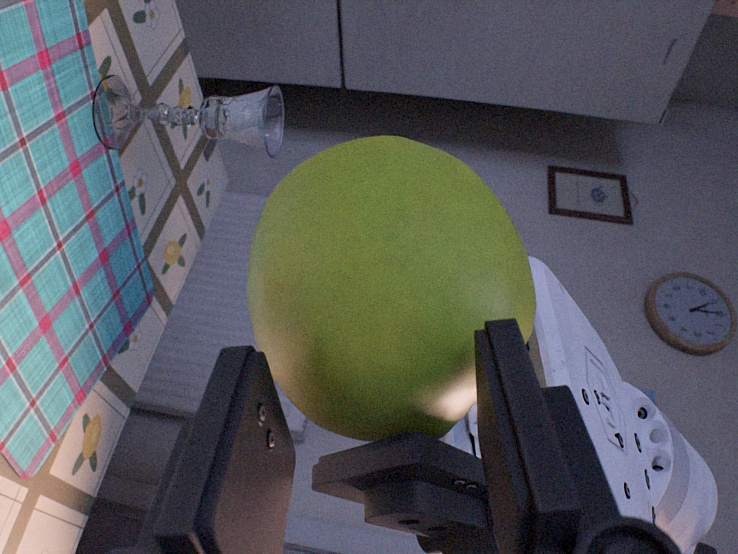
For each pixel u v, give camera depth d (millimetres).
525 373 79
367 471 111
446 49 1615
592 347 205
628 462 185
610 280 1717
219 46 1742
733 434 1413
